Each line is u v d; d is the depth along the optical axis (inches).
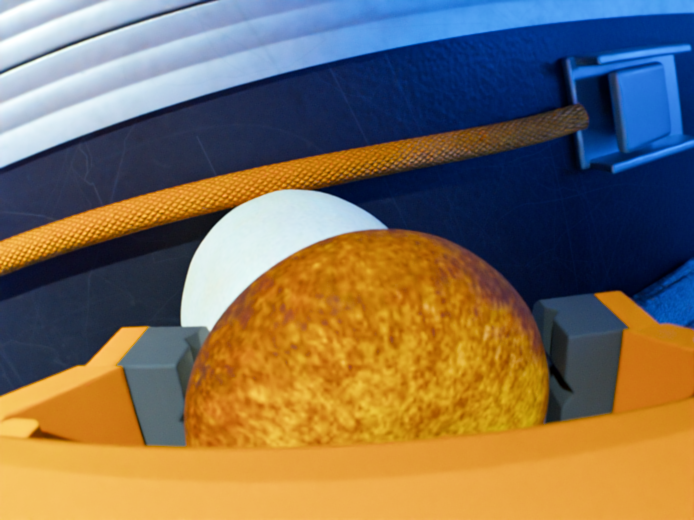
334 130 5.40
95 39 4.42
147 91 4.72
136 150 4.89
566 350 2.76
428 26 5.31
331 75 5.24
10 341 4.96
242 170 5.25
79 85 4.50
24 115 4.40
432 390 2.37
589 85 5.94
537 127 5.63
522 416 2.64
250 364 2.34
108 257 5.07
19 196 4.64
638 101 5.69
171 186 5.08
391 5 5.14
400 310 2.37
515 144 5.64
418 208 5.89
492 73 5.71
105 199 4.92
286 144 5.30
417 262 2.50
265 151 5.26
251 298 2.52
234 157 5.19
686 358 2.33
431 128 5.69
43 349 5.09
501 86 5.78
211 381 2.42
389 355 2.32
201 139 5.05
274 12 4.85
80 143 4.70
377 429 2.33
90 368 2.77
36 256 4.57
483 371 2.47
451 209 6.01
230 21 4.76
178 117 4.93
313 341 2.31
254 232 3.95
